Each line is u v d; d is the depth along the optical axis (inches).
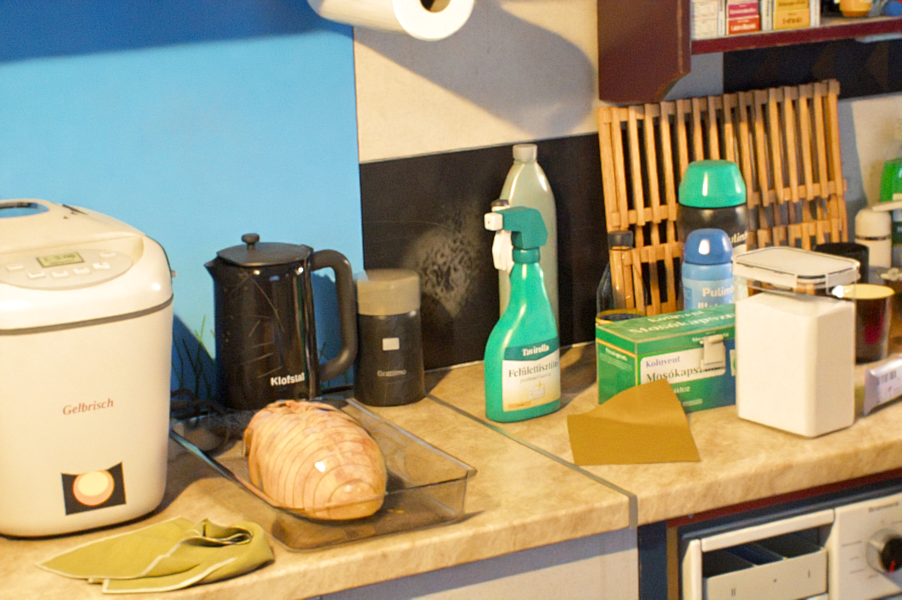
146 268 95.85
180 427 106.34
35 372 93.24
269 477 97.61
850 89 130.22
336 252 111.44
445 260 119.38
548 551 98.29
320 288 116.14
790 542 108.85
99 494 95.73
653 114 122.33
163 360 96.93
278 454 97.38
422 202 118.06
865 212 128.74
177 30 109.76
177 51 109.97
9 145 106.86
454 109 117.92
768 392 107.59
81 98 108.11
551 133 121.00
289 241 114.79
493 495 99.76
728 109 124.34
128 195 110.18
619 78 119.59
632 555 100.49
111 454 95.72
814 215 130.48
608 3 119.50
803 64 128.09
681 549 102.91
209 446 108.52
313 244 115.47
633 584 100.83
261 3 111.58
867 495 107.33
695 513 102.42
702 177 118.69
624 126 123.12
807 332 104.87
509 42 118.72
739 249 119.66
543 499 98.97
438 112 117.50
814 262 106.43
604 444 106.45
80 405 94.42
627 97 119.15
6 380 93.22
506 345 109.65
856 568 106.90
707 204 118.63
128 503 96.82
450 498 99.57
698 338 110.42
